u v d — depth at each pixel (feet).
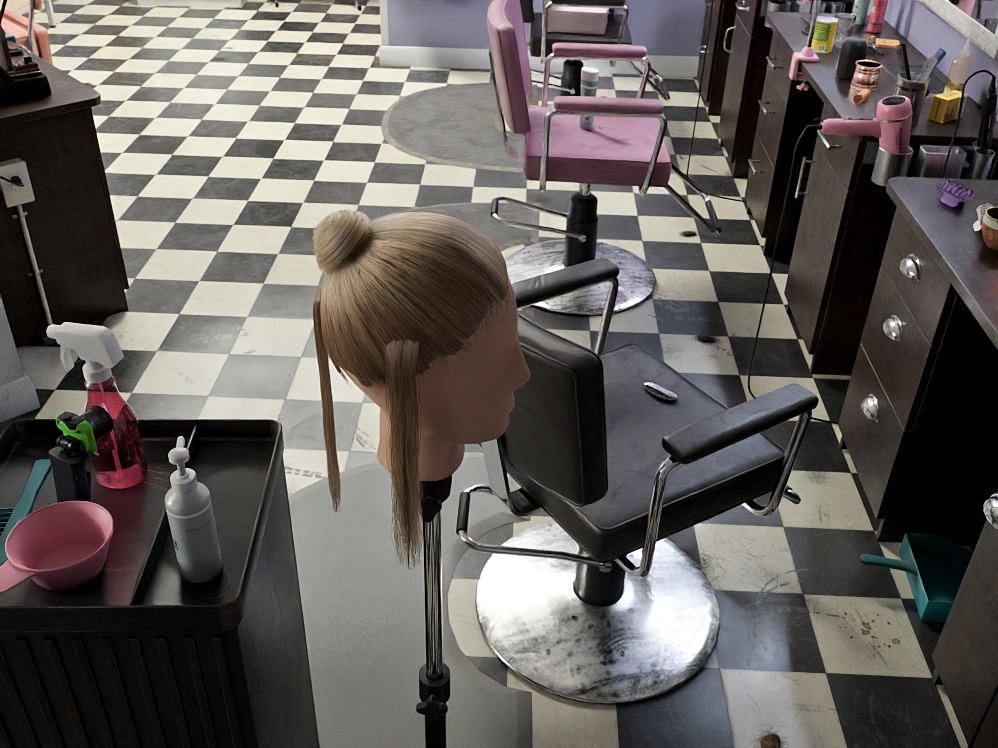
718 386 10.210
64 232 10.311
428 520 3.446
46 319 10.549
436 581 3.775
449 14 18.475
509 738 6.624
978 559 6.383
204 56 19.197
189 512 3.919
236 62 18.929
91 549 4.274
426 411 3.105
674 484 6.238
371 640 7.289
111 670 4.086
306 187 14.140
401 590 7.707
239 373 10.198
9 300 10.217
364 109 16.912
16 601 4.036
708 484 6.274
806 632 7.499
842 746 6.676
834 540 8.343
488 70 18.890
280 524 4.932
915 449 7.785
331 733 6.624
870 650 7.369
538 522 8.440
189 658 4.059
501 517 8.447
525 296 6.867
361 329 2.917
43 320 10.566
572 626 7.332
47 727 4.298
